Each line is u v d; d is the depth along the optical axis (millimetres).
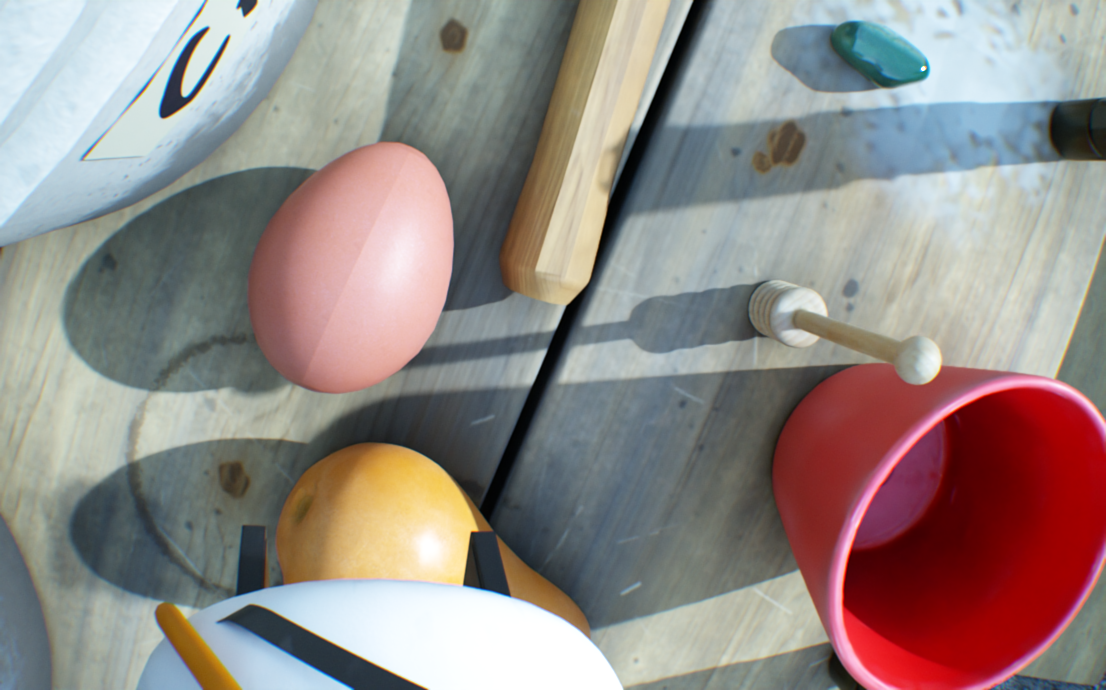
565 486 312
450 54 287
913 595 288
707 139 299
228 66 206
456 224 295
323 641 100
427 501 253
